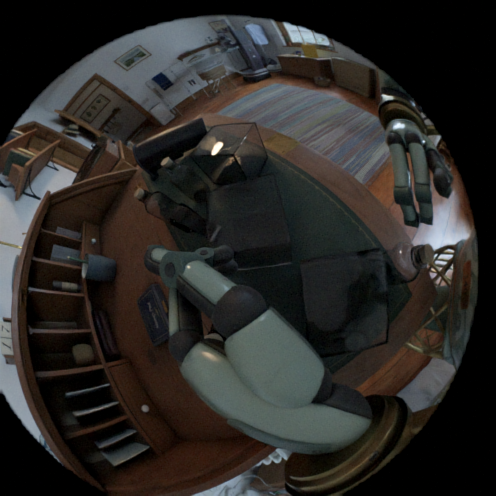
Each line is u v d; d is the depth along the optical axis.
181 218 0.185
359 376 0.119
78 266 0.321
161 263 0.060
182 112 1.956
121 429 0.180
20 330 0.080
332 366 0.141
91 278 0.302
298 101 0.977
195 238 0.255
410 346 0.133
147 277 0.295
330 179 0.174
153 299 0.255
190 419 0.208
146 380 0.267
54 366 0.184
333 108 0.786
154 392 0.253
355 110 0.656
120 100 1.624
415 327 0.089
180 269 0.055
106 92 1.167
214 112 1.510
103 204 0.437
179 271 0.055
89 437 0.112
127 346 0.305
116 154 0.526
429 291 0.082
